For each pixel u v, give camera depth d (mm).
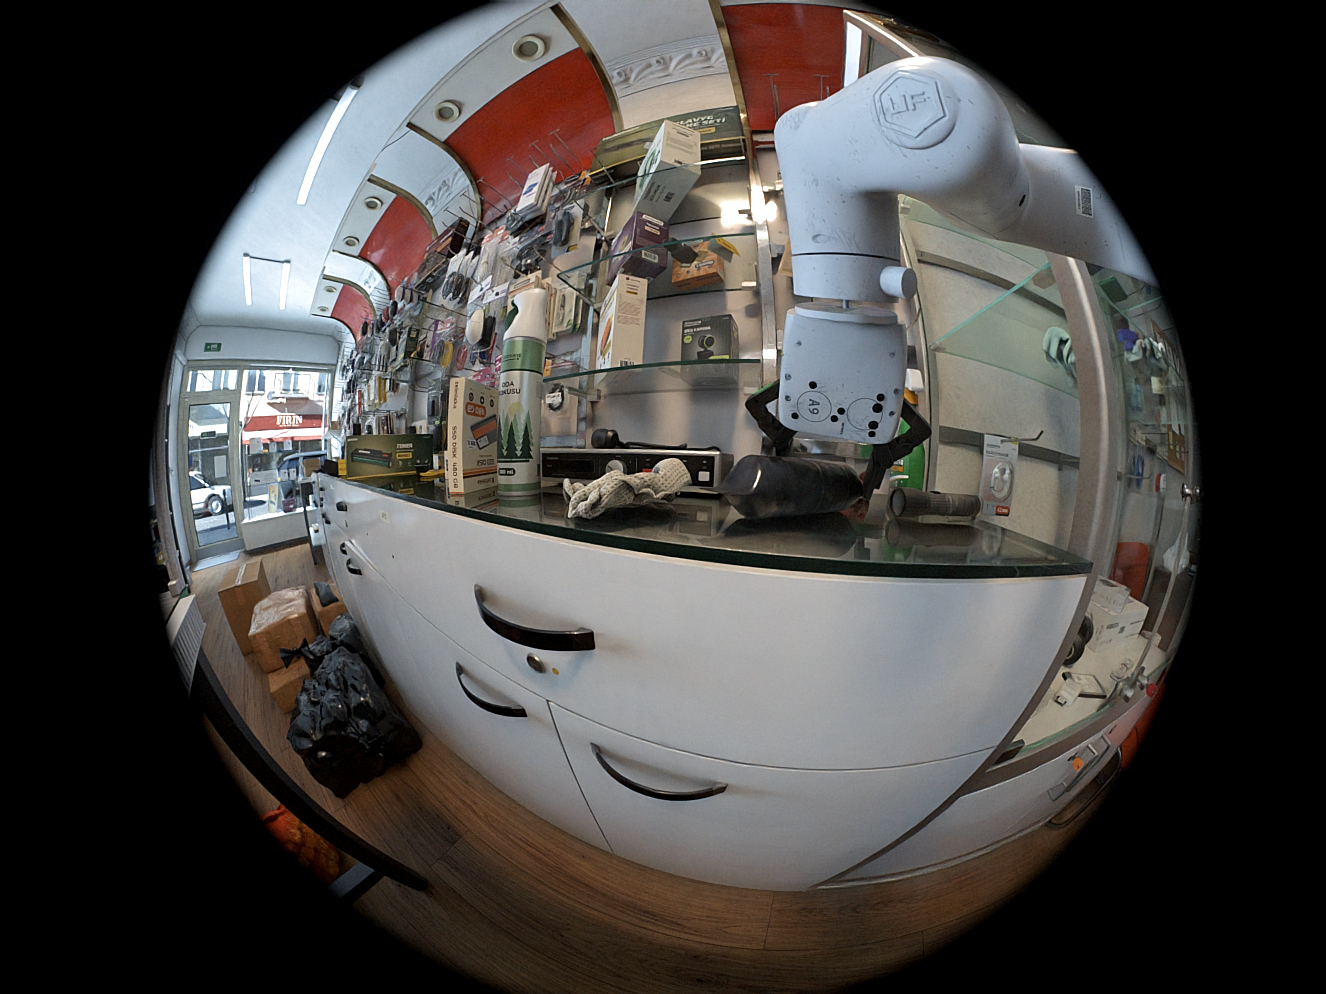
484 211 673
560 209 434
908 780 126
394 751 395
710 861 235
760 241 447
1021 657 90
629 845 294
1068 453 242
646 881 284
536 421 306
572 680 213
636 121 475
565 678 215
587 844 378
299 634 428
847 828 150
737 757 174
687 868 266
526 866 258
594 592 187
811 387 183
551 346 669
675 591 167
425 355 777
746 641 158
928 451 380
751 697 162
